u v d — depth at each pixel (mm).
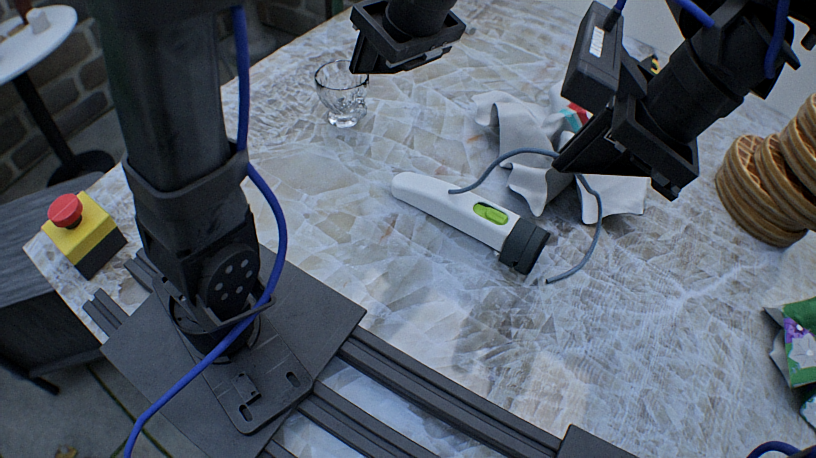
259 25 2235
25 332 890
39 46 1097
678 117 266
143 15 144
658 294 462
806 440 345
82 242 398
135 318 368
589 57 252
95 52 1768
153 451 1067
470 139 603
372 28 384
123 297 418
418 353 409
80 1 1553
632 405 381
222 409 327
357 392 381
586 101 257
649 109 282
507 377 398
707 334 431
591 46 261
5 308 765
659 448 353
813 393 350
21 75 1213
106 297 384
